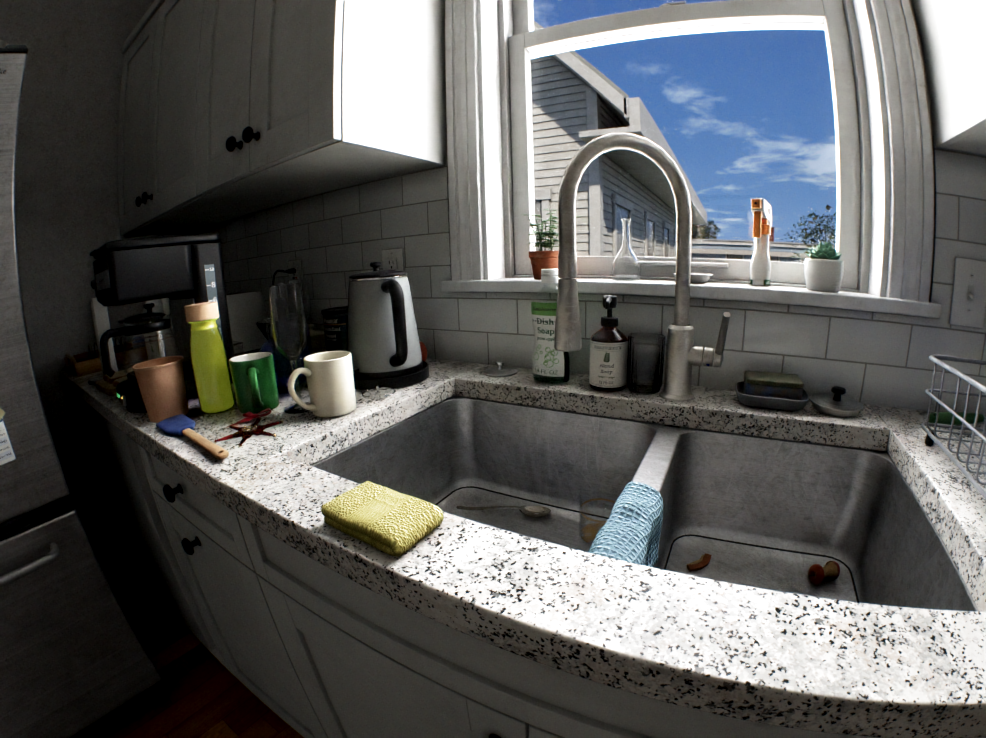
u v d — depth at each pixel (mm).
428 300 1033
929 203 505
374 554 344
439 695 413
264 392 691
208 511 621
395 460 751
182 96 888
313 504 419
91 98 1030
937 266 529
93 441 1123
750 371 696
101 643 721
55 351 1106
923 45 430
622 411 738
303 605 515
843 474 579
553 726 340
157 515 874
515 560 338
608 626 263
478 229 923
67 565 676
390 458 740
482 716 387
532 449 841
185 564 798
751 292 684
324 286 1200
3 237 523
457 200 924
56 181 1005
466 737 432
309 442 583
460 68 841
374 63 688
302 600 506
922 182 505
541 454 834
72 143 1020
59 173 1008
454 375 910
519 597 296
